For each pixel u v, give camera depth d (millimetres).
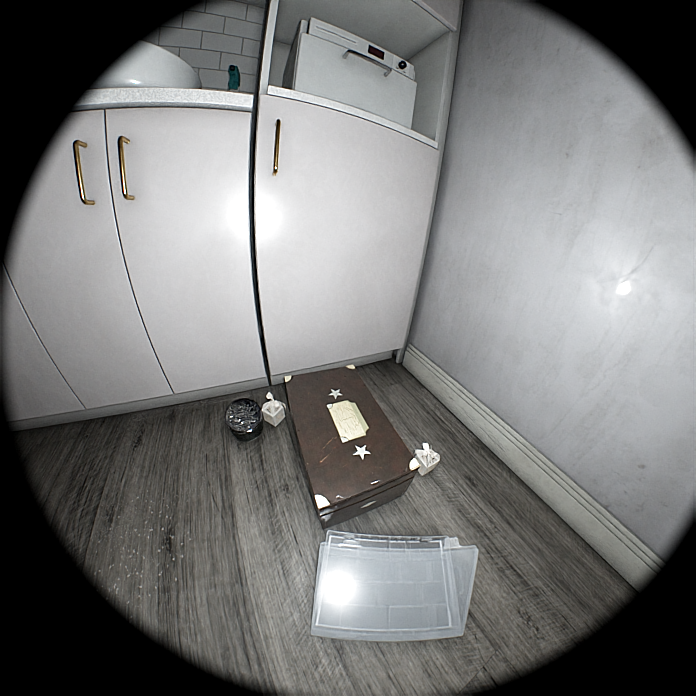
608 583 226
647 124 167
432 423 714
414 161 562
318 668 162
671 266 208
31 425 308
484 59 366
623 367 306
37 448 280
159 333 441
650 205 214
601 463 338
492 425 613
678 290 204
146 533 271
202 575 248
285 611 234
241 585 255
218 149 333
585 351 377
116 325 369
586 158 285
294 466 519
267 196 438
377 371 949
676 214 181
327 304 668
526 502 453
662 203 195
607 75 179
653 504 223
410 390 860
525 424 526
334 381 611
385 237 652
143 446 441
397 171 556
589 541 319
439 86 480
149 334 427
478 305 630
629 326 290
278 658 165
